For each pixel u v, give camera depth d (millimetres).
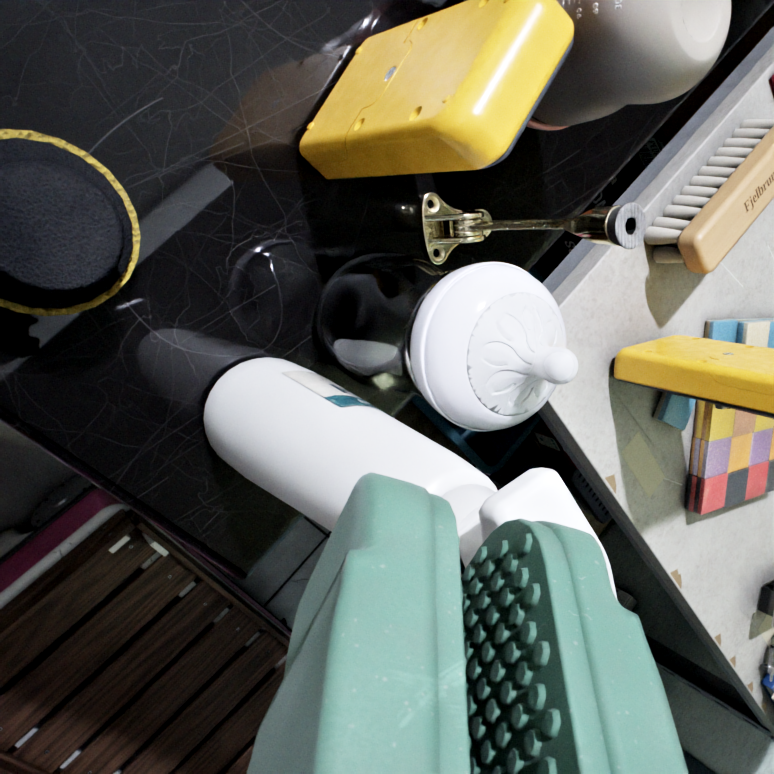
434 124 240
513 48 240
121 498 321
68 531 938
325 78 332
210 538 352
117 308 300
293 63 321
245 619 1084
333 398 282
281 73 319
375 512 78
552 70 250
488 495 216
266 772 73
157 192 299
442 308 269
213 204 314
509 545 97
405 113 258
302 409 278
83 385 299
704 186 492
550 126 347
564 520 179
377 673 62
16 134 255
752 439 614
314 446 258
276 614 1411
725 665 753
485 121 238
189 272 315
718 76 832
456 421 293
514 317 273
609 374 497
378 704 60
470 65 241
